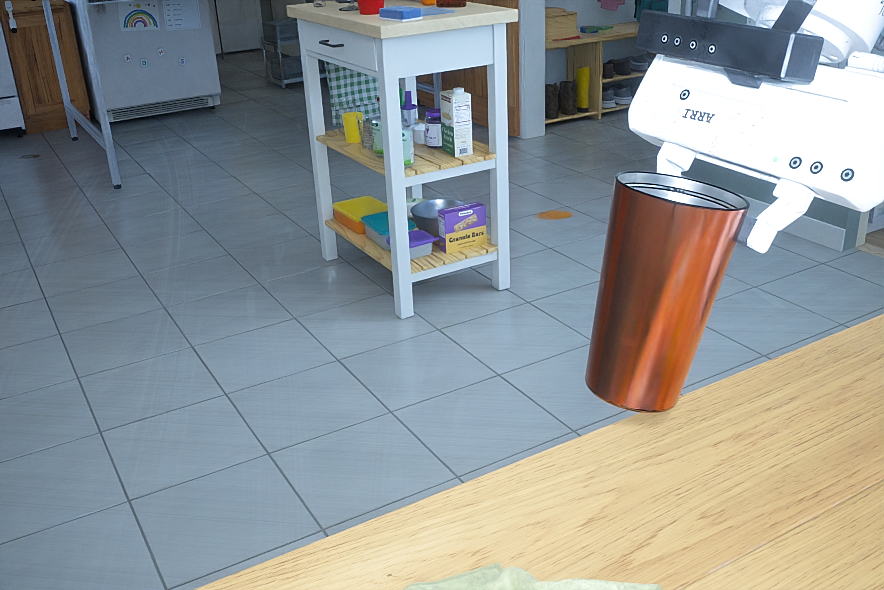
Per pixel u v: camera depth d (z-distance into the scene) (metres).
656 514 0.727
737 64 0.520
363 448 2.144
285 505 1.955
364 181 4.116
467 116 2.688
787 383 0.904
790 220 0.558
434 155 2.752
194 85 5.485
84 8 3.844
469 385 2.396
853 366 0.928
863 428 0.824
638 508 0.735
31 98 5.164
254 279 3.121
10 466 2.134
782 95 0.562
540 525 0.721
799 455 0.791
